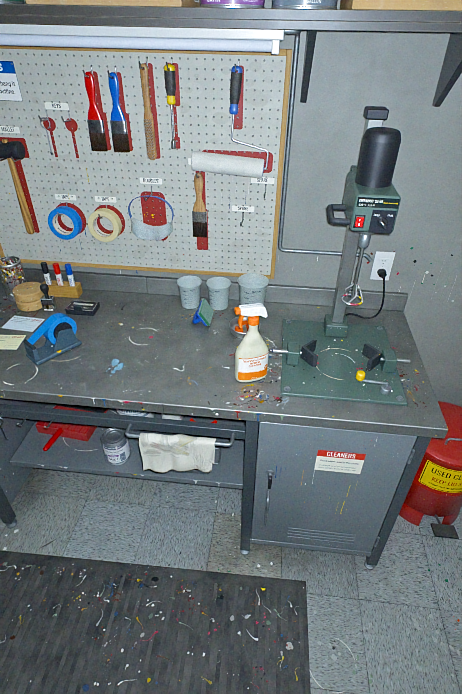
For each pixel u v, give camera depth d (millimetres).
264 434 1369
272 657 1529
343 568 1792
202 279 1770
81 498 2036
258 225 1587
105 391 1337
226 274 1717
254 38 1094
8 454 1831
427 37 1232
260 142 1419
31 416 1451
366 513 1558
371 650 1560
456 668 1521
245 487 1549
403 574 1777
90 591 1694
